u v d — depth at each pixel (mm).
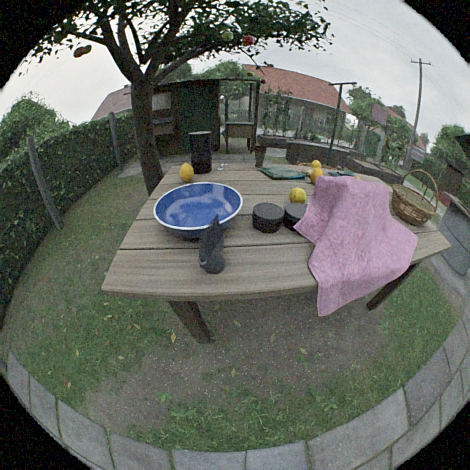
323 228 434
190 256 387
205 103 3146
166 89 2751
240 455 313
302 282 343
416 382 410
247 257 393
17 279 691
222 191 531
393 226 516
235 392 629
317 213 447
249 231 465
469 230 841
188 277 341
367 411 412
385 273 368
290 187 702
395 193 585
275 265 378
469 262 877
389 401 403
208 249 302
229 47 1532
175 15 484
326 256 358
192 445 340
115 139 2681
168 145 3686
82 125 1844
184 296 315
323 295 360
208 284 332
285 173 770
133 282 316
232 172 804
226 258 388
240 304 1055
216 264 342
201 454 298
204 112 3289
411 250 417
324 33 979
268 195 631
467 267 925
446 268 1182
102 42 400
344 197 360
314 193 445
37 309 634
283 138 4764
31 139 639
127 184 2475
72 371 445
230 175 772
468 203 2502
